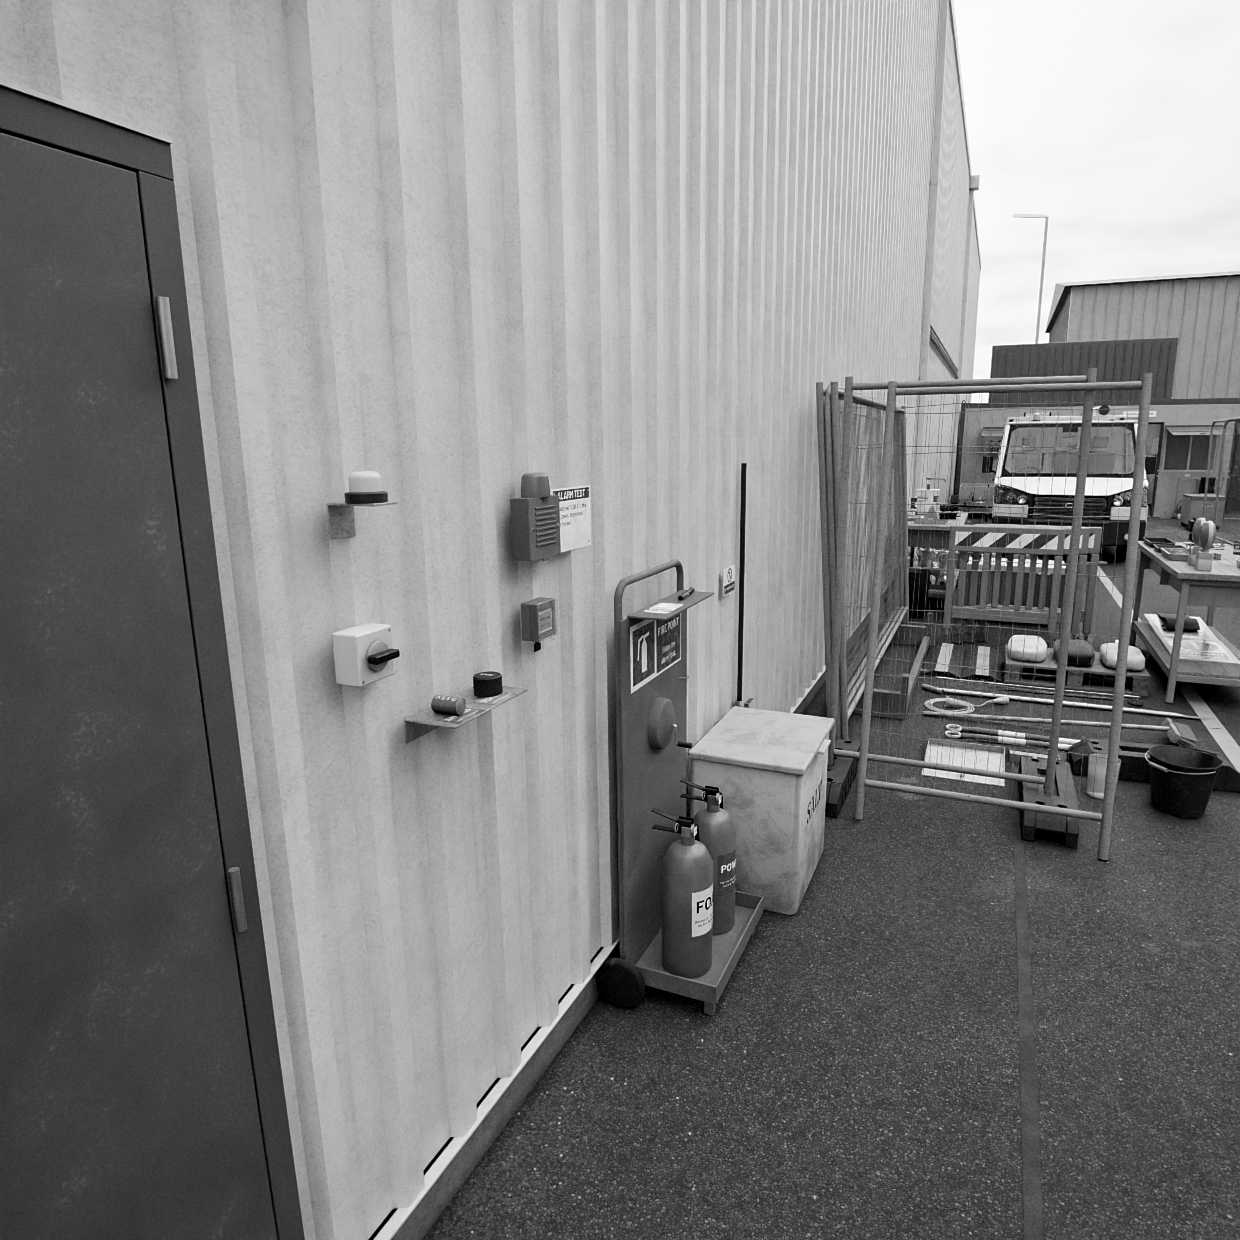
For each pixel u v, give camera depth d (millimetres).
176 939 1129
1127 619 3298
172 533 1078
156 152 1012
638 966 2510
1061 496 11241
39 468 918
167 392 1054
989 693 5481
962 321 18480
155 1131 1119
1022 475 11894
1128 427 11715
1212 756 3775
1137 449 3279
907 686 5039
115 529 1006
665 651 2626
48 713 948
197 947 1162
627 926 2512
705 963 2540
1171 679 5277
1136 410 17746
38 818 946
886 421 3670
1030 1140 2006
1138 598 6717
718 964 2601
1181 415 17426
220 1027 1209
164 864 1104
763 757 2953
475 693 1688
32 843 942
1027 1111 2095
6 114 854
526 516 1826
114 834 1035
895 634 6957
